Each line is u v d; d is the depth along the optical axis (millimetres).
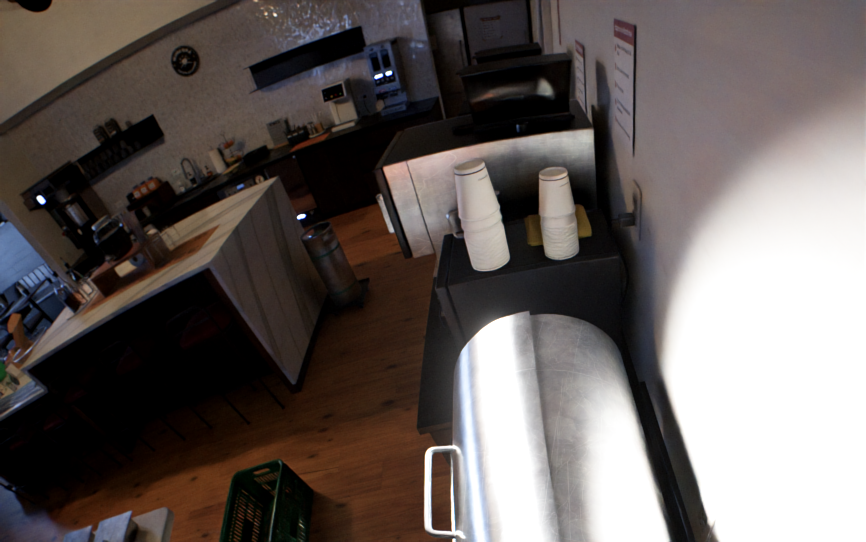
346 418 2319
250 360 2343
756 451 541
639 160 750
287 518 1974
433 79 3210
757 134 342
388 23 2544
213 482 2072
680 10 386
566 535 603
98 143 1934
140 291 1432
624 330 1356
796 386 409
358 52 2569
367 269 3091
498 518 622
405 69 3013
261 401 2387
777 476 495
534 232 970
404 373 2494
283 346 2209
